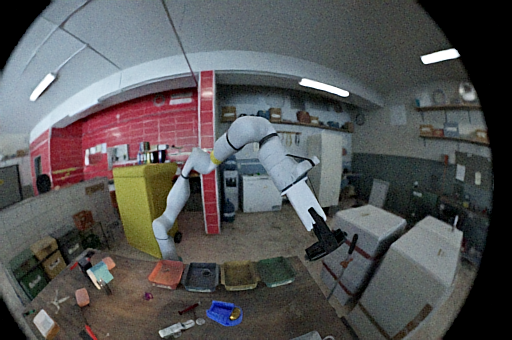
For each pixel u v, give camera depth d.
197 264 0.592
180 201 0.630
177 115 3.413
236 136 0.350
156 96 3.159
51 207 0.873
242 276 0.545
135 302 0.349
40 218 0.651
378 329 0.316
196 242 2.215
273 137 0.341
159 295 0.413
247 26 1.254
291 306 0.370
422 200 1.175
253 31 1.359
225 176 3.389
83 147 3.258
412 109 1.320
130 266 0.539
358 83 2.056
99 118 3.143
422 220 0.572
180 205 0.644
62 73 0.796
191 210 3.550
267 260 0.609
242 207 3.580
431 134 0.906
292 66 1.977
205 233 2.508
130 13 0.583
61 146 2.284
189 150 3.628
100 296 0.307
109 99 2.065
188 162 0.570
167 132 3.485
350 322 0.615
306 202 0.267
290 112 3.577
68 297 0.202
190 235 2.426
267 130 0.351
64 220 1.089
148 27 0.961
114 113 3.188
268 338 0.261
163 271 0.540
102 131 3.253
